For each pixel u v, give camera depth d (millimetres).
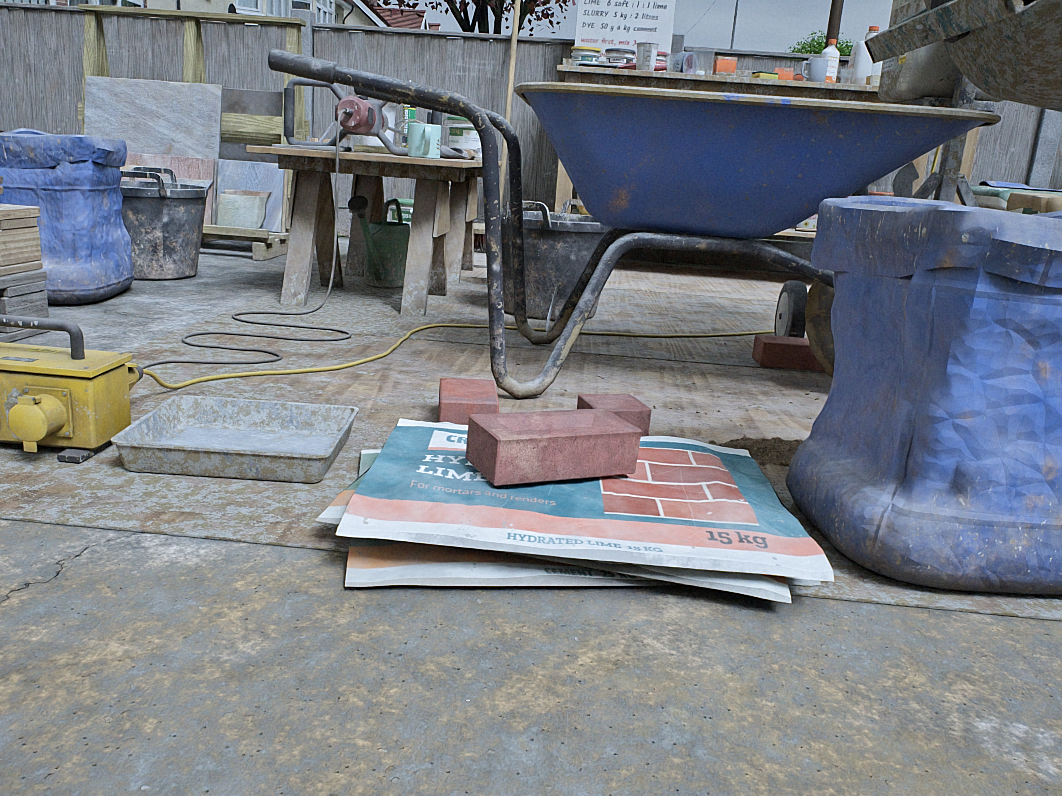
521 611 942
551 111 1622
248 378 1756
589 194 1711
